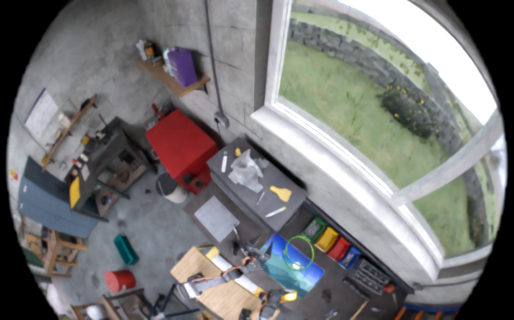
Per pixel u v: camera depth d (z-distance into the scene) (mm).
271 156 1103
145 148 2389
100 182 1320
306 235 1048
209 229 1050
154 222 1835
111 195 1744
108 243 1535
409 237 532
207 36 608
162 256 1619
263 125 859
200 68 932
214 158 987
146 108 1938
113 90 1282
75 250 1095
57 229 725
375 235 739
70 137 966
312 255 976
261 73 690
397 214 607
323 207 1035
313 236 1043
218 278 561
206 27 557
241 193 884
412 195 478
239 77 740
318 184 896
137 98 1695
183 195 1946
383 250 746
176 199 1865
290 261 955
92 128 1274
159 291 1351
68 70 492
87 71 770
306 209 1147
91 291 901
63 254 886
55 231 678
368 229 768
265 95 853
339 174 719
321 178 835
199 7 478
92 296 844
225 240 1022
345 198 776
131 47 1095
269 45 575
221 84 905
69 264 816
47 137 554
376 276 784
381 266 796
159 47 1143
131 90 1529
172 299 1325
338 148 754
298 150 782
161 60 1029
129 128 1873
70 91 681
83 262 1167
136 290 1161
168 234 1779
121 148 1391
